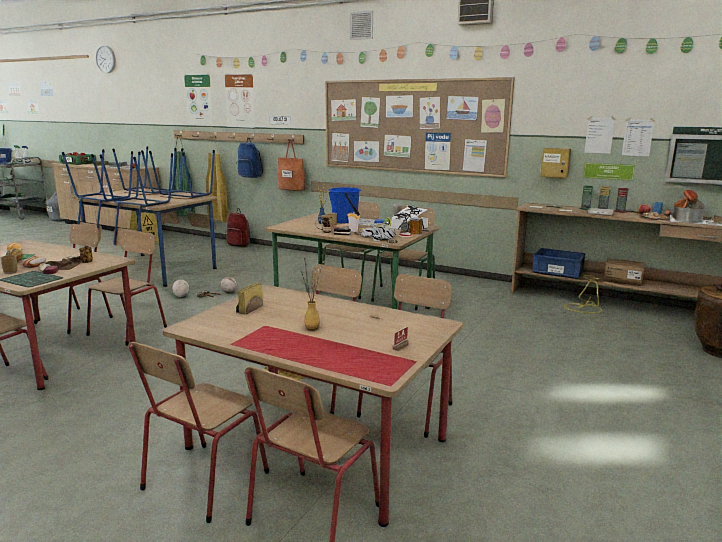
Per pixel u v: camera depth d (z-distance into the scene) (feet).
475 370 11.825
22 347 12.761
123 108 24.502
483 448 9.101
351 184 19.874
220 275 18.377
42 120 27.410
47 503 7.753
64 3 24.698
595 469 8.592
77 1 24.280
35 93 27.169
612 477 8.407
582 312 15.261
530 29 15.864
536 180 16.785
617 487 8.185
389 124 18.603
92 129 25.808
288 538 7.160
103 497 7.882
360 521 7.466
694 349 12.966
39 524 7.363
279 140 20.842
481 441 9.292
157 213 16.539
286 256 20.808
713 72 14.070
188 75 22.275
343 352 7.676
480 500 7.887
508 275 17.893
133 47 23.349
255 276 18.301
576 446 9.177
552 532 7.300
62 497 7.875
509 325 14.317
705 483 8.290
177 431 9.504
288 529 7.313
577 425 9.790
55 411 10.094
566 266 15.958
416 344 7.965
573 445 9.203
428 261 15.080
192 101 22.498
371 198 19.640
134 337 12.713
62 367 11.799
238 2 20.336
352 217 14.065
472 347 12.970
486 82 16.768
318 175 20.470
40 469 8.478
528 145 16.653
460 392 10.899
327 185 20.362
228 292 16.690
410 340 8.101
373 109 18.749
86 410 10.137
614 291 16.453
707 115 14.346
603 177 15.861
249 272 18.741
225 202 22.740
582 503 7.845
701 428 9.730
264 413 10.088
